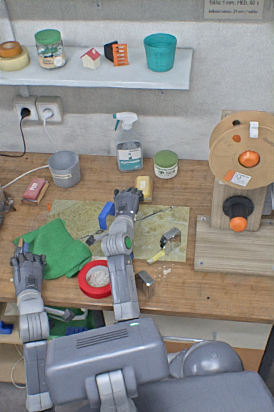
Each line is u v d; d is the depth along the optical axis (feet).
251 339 4.456
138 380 2.134
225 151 3.593
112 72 4.315
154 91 5.033
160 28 4.506
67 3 4.437
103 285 4.287
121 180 5.336
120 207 4.340
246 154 3.568
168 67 4.260
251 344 4.528
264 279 4.263
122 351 2.109
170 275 4.338
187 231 4.712
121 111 5.278
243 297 4.133
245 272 4.270
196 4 4.296
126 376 2.095
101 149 5.732
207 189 5.169
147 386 2.644
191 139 5.449
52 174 5.179
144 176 5.207
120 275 3.891
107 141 5.626
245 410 2.526
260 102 4.973
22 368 6.289
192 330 4.468
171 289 4.225
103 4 4.402
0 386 6.657
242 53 4.592
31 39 4.758
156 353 2.124
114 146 5.671
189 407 2.549
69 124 5.506
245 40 4.491
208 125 5.274
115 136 5.555
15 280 3.803
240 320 4.044
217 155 3.632
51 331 5.310
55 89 5.169
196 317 4.097
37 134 5.680
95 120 5.416
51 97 5.206
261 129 3.401
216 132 3.719
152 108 5.197
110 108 5.266
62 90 5.167
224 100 5.009
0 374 6.240
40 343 3.502
